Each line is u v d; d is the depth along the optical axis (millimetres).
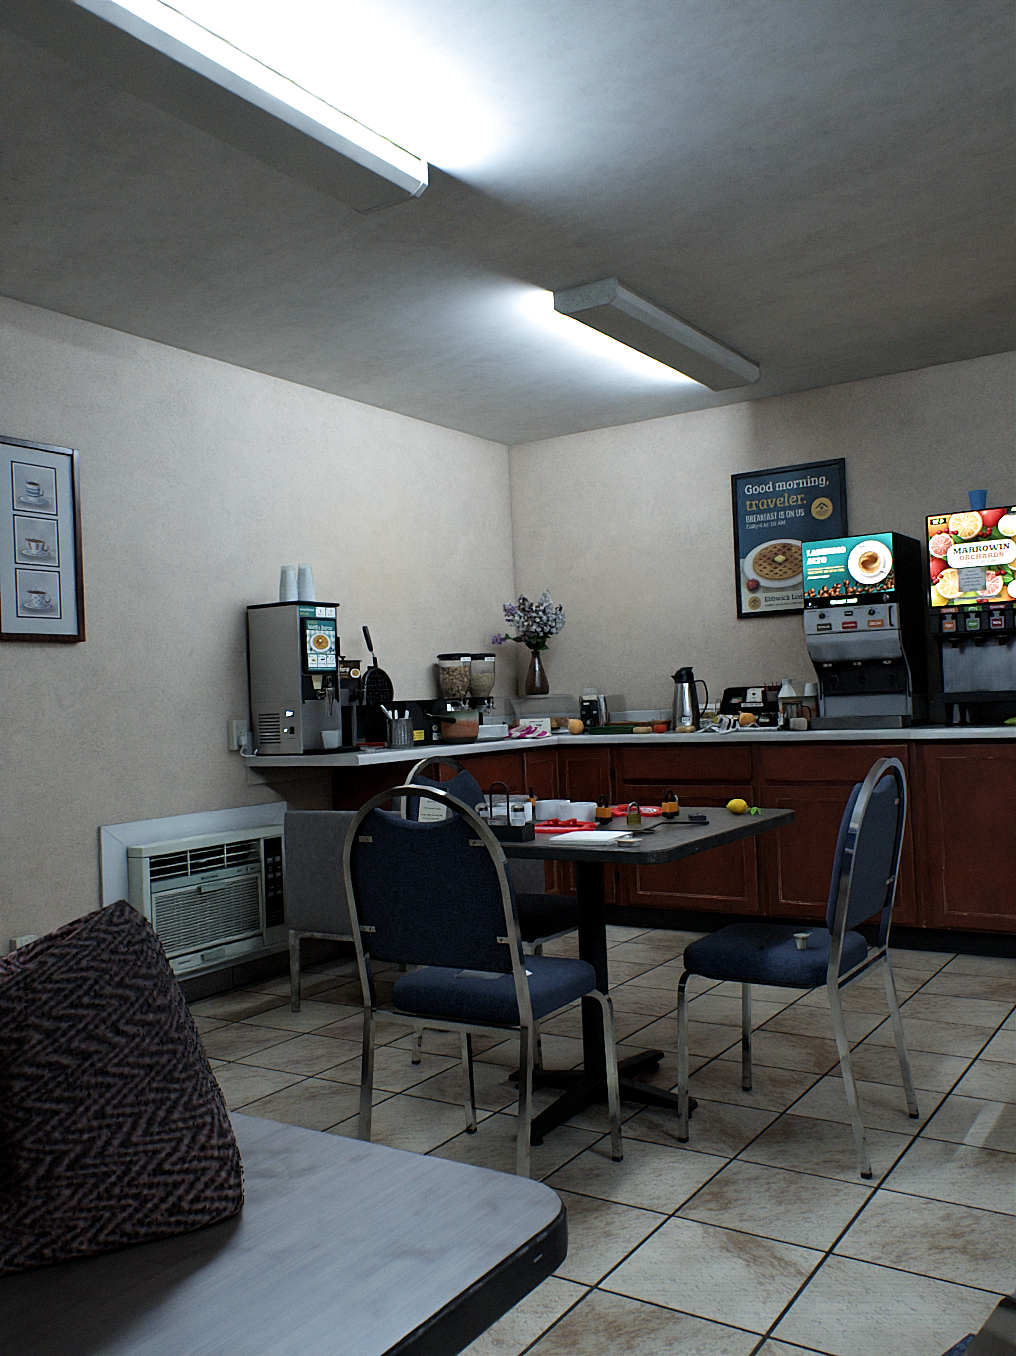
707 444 5810
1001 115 2945
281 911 4691
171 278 3788
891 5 2451
